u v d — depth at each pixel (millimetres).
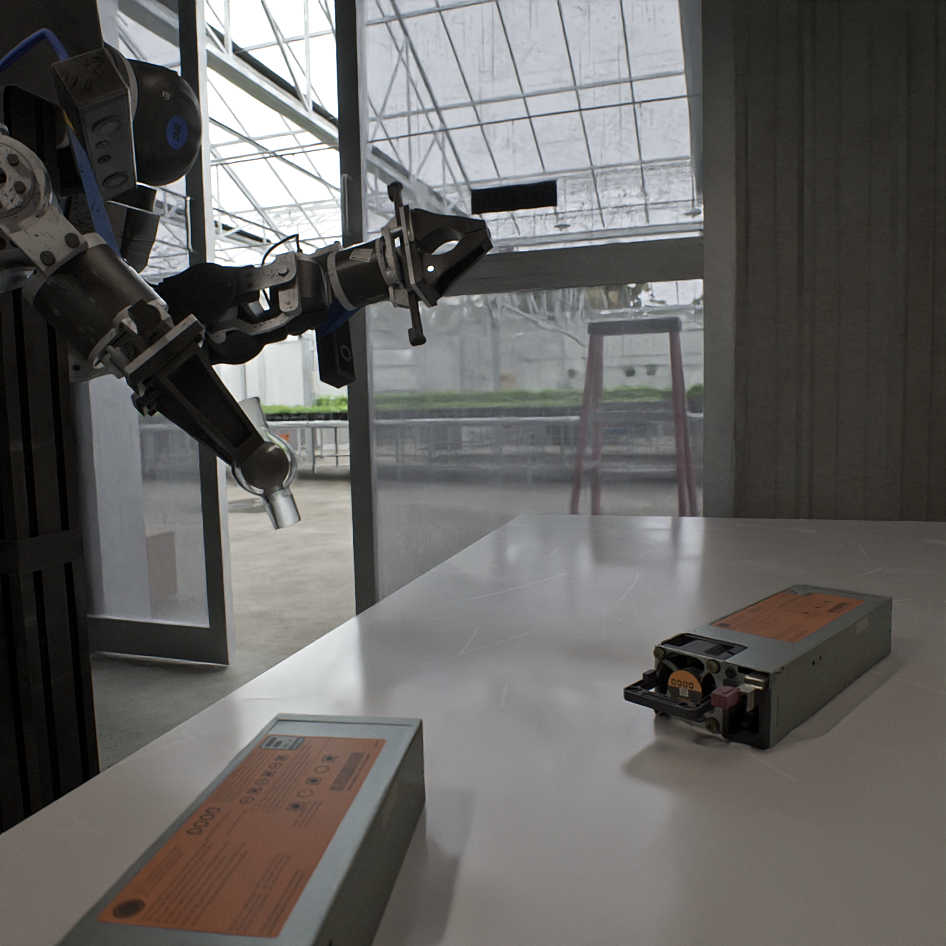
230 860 226
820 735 389
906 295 1918
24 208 386
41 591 551
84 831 314
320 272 718
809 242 1970
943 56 1847
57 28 521
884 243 1931
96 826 317
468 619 623
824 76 1936
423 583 754
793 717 395
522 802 332
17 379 528
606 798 333
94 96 376
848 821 308
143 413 472
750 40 1983
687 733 397
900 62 1862
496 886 273
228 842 235
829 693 431
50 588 557
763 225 2019
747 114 2001
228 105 9343
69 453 576
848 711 418
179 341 385
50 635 557
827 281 1983
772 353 2043
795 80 1959
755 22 1975
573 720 418
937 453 1938
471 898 267
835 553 848
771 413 2058
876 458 1986
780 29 1958
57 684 563
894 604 632
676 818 315
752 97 1996
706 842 297
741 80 2000
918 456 1953
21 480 532
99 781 357
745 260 2041
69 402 576
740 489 2103
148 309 355
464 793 341
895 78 1876
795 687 395
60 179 603
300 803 259
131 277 417
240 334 723
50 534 556
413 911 260
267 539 5203
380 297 699
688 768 359
